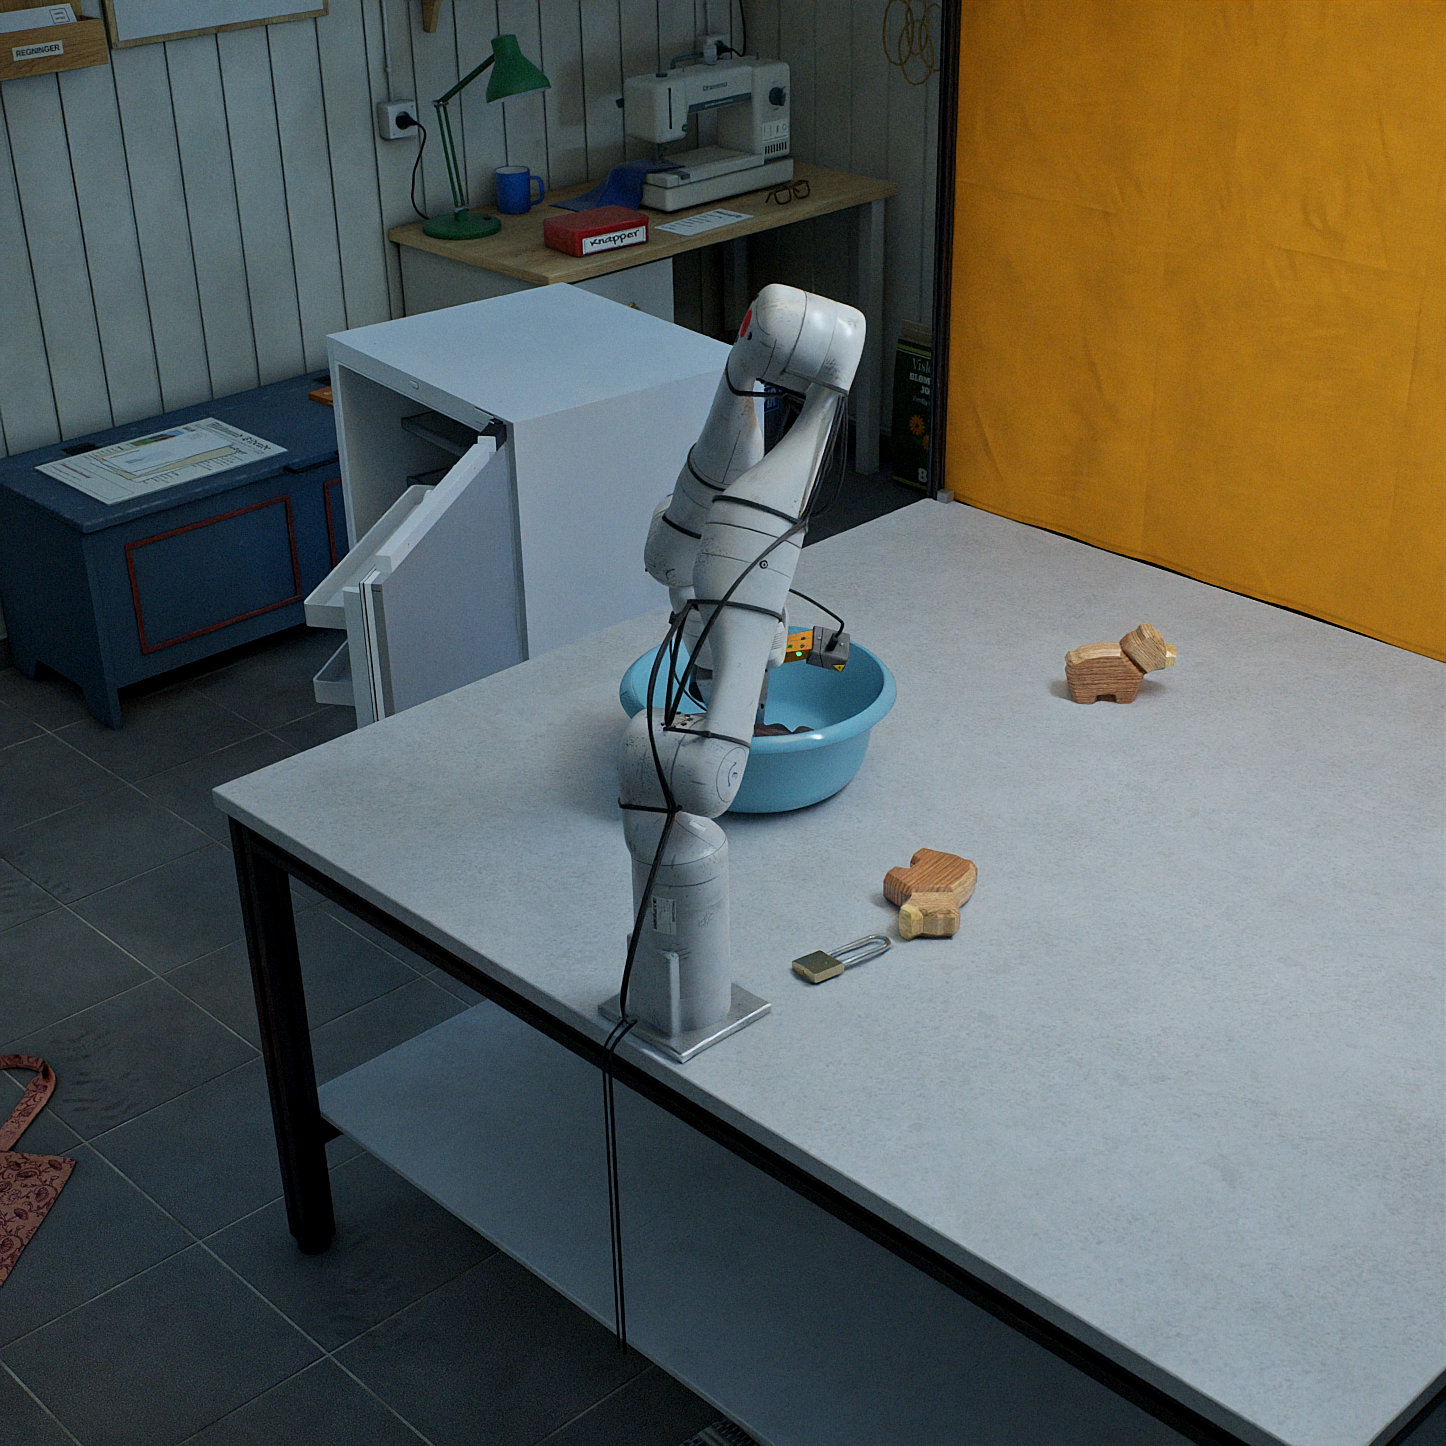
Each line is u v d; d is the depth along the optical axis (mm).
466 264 4673
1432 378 2706
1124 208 2946
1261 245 2815
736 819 2509
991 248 3134
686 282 5487
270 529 4368
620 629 2969
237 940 3605
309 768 2635
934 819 2501
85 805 4013
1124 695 2742
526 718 2741
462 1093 2857
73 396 4419
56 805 4015
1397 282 2697
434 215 4881
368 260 4800
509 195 4863
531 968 2246
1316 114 2695
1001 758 2626
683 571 2247
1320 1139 1979
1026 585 3074
